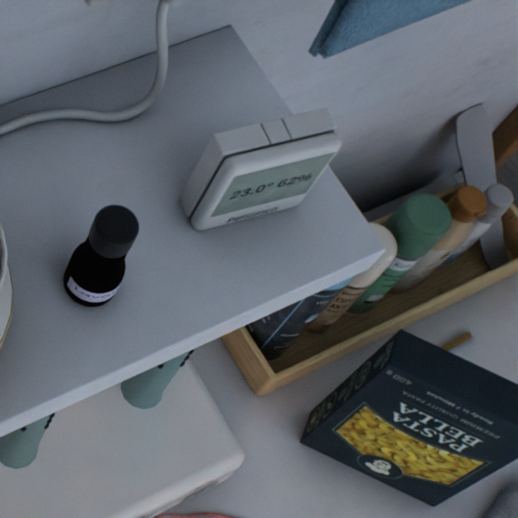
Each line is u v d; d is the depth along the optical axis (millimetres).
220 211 627
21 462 948
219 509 1036
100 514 948
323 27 322
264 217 657
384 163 1136
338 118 959
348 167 1090
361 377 969
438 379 908
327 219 664
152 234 641
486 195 1078
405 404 944
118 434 980
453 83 1025
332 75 870
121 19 645
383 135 1057
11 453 932
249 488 1049
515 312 1175
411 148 1136
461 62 986
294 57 806
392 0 312
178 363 916
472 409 909
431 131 1119
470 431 936
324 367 1114
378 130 1037
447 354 919
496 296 1180
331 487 1062
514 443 923
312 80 859
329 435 1040
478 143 1131
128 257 632
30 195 640
